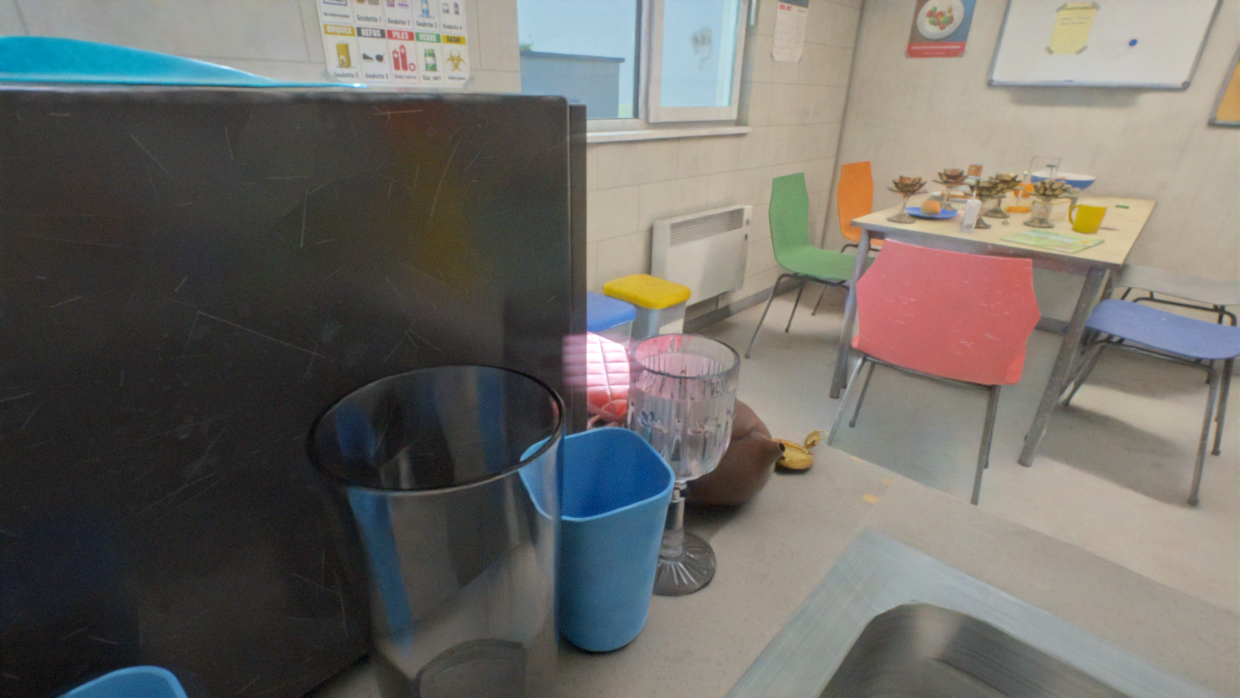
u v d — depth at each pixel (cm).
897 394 252.6
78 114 15.3
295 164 19.3
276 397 21.2
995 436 223.3
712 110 273.3
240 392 20.2
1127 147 280.3
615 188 235.4
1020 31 293.1
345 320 22.2
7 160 14.6
